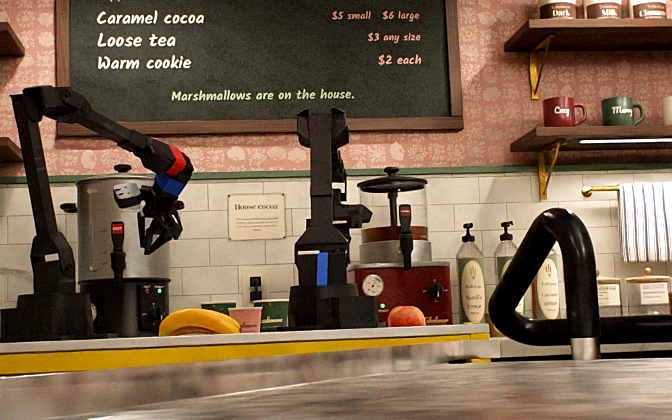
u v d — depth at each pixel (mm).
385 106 2811
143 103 2736
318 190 1917
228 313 2440
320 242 1870
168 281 2493
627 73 2920
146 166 1936
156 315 2396
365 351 746
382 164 2806
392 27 2841
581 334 894
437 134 2834
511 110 2867
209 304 2435
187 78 2758
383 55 2828
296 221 2744
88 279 2416
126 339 1569
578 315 897
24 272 2648
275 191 2748
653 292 2656
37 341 1585
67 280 1762
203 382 554
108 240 2404
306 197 2756
